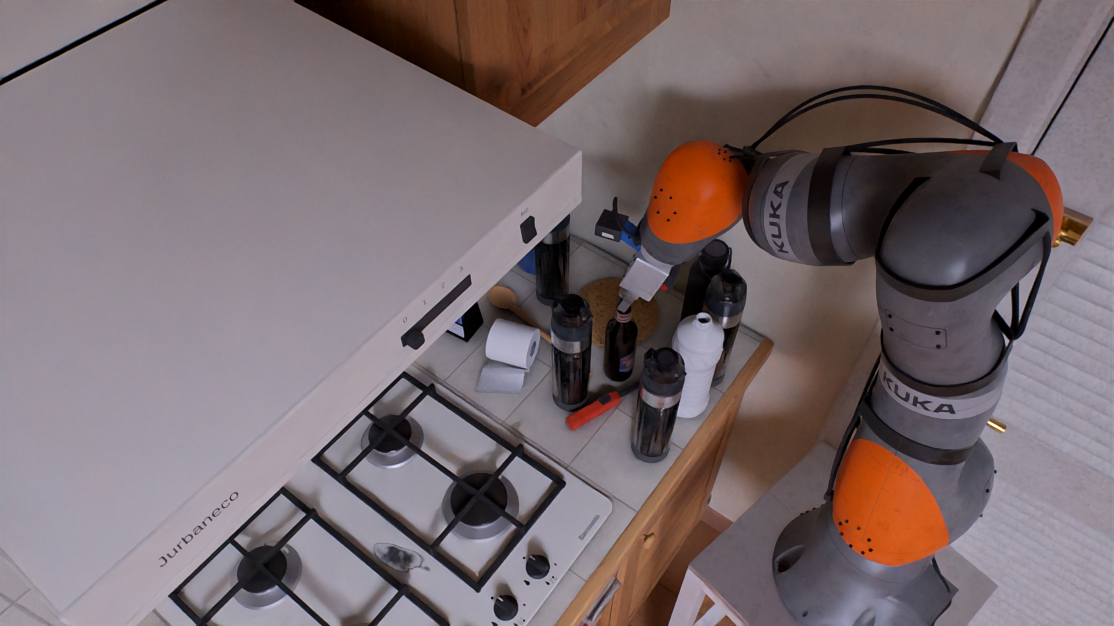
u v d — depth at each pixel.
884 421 0.960
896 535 0.984
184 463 0.584
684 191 1.058
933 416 0.905
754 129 1.282
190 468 0.585
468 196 0.748
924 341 0.807
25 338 0.550
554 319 1.291
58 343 0.559
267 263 0.643
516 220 0.779
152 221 0.606
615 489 1.380
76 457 0.551
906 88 1.078
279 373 0.630
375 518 1.339
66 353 0.560
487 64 0.901
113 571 0.548
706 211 1.061
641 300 1.632
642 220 1.192
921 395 0.895
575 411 1.479
